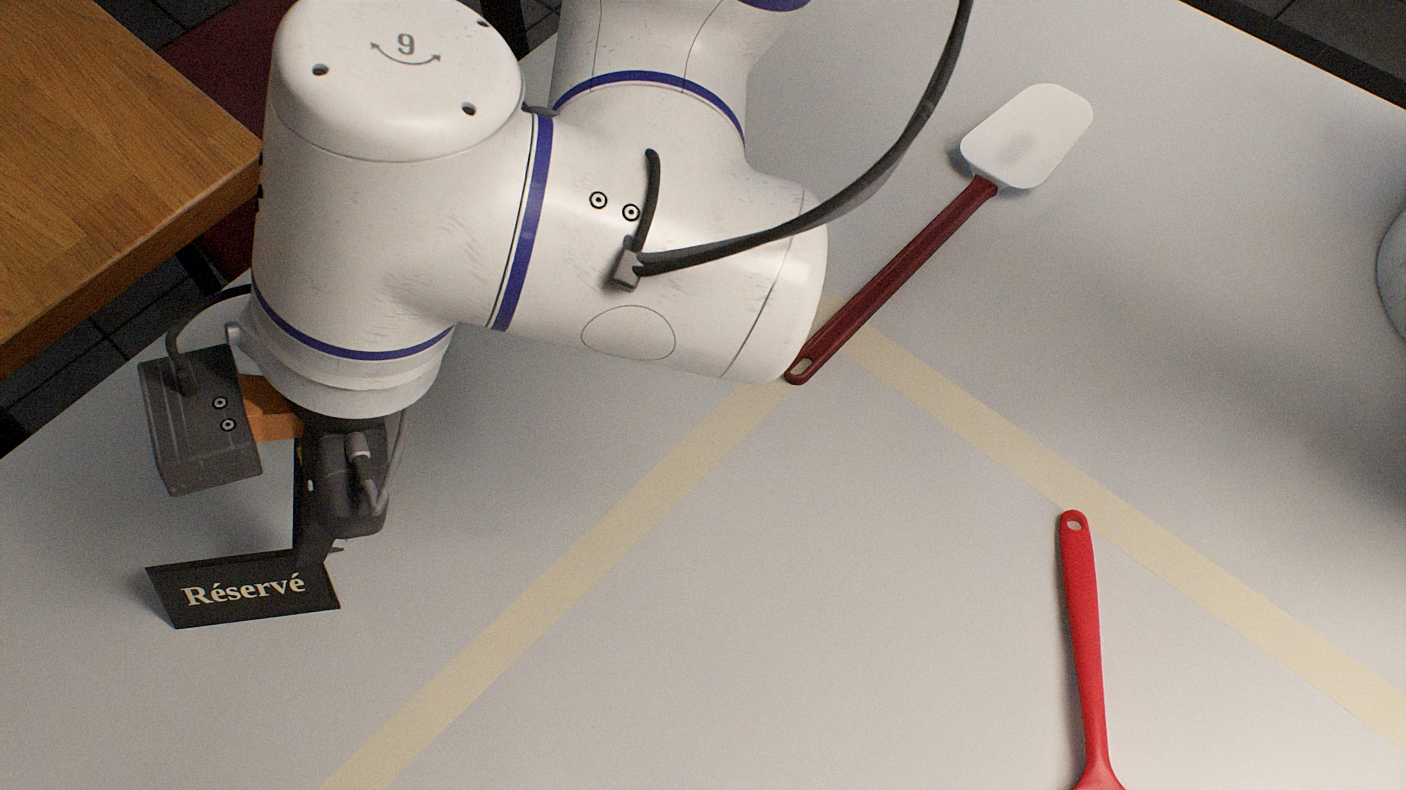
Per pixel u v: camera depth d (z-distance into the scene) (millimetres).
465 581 820
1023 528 809
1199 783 718
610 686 776
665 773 745
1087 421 847
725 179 561
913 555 806
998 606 783
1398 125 960
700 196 548
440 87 486
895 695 759
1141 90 999
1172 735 734
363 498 651
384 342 563
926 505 823
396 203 495
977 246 931
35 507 875
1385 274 871
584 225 529
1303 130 964
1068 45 1031
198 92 1058
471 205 515
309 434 650
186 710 789
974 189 949
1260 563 785
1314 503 803
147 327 1882
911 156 981
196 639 814
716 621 792
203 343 939
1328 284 889
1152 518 806
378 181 485
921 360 882
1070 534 795
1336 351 860
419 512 850
